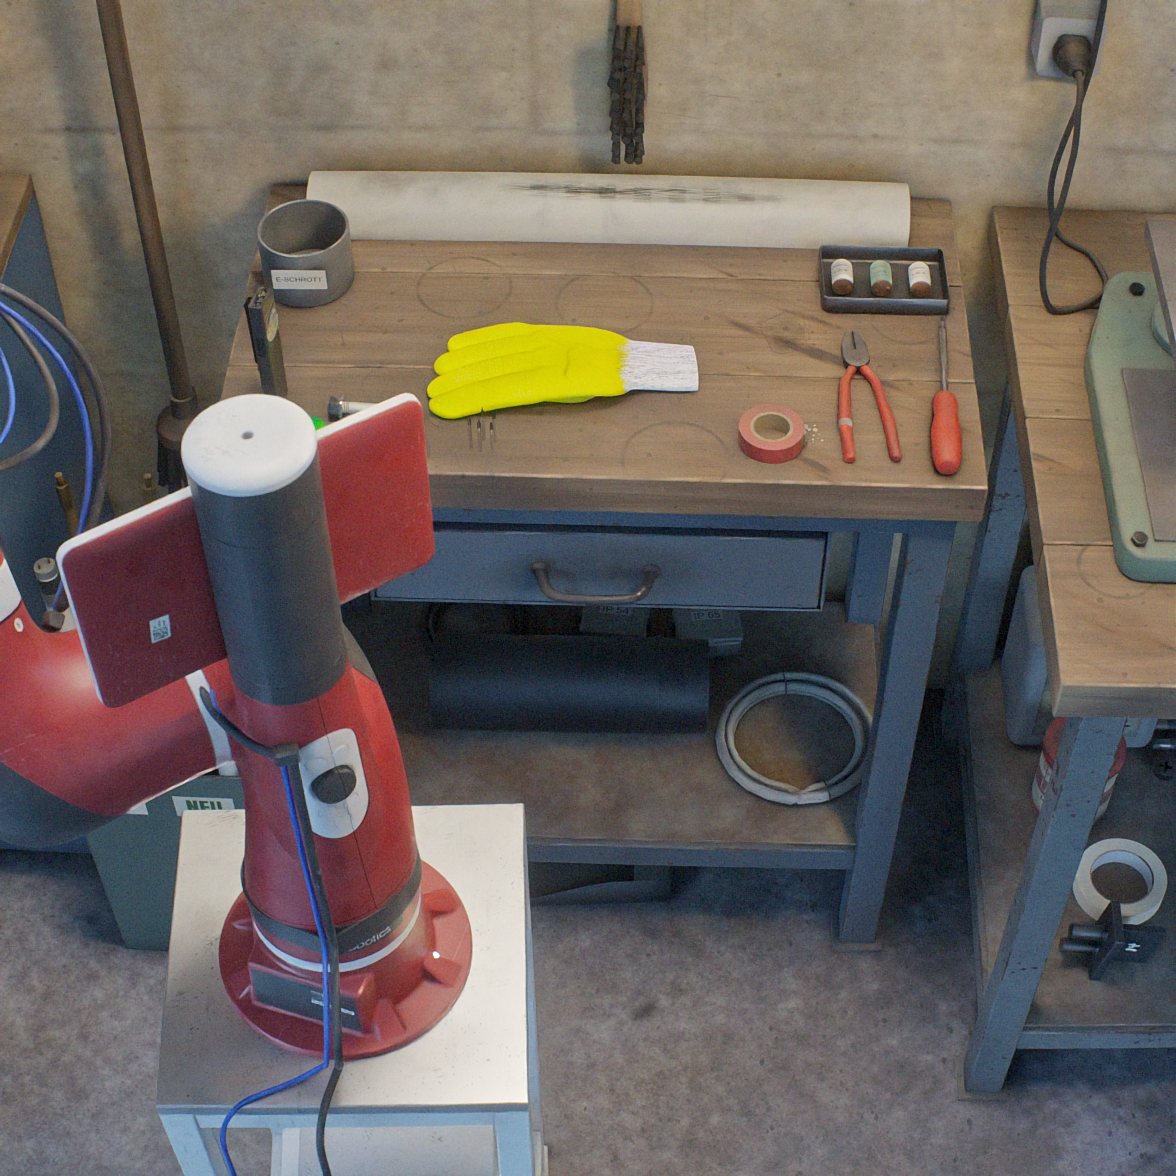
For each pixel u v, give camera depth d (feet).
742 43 6.902
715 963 8.622
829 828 8.177
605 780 8.345
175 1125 5.421
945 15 6.761
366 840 5.011
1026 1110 8.133
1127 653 5.980
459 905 5.703
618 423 6.615
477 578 6.965
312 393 6.725
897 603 6.978
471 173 7.204
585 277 7.077
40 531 7.763
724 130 7.192
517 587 6.991
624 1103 8.203
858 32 6.839
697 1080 8.265
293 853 5.010
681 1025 8.432
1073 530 6.298
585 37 6.916
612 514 6.694
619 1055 8.346
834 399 6.676
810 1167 7.999
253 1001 5.504
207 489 4.080
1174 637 6.016
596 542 6.800
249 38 6.965
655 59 6.973
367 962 5.306
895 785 7.758
